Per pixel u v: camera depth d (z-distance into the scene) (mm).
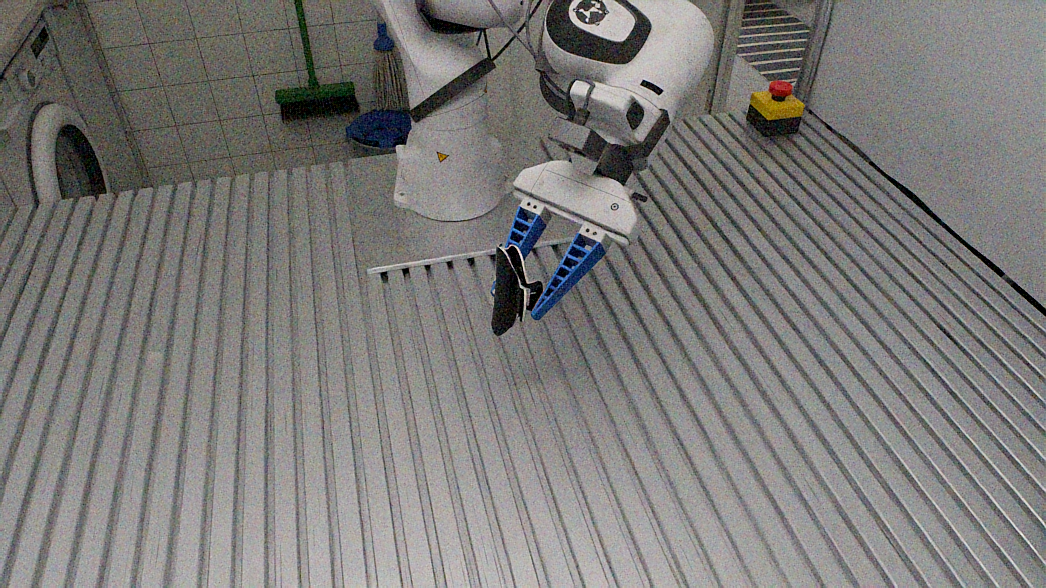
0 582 658
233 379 848
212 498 728
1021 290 1470
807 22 4036
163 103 2474
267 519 719
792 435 788
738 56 3679
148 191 1154
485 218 1075
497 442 778
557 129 693
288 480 743
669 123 755
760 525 700
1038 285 937
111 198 1141
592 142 688
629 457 768
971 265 1002
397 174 1152
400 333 905
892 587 656
